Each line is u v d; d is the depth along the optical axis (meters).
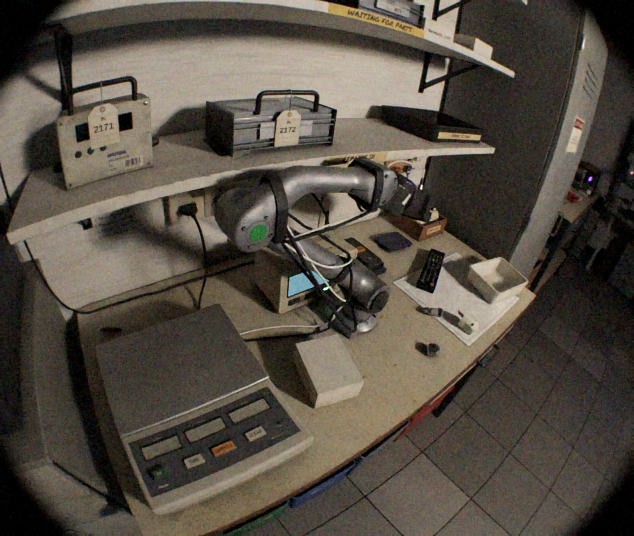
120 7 0.229
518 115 0.828
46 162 0.458
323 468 0.481
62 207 0.341
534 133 0.807
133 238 0.688
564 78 0.647
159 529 0.339
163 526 0.345
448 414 1.427
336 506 1.041
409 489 1.112
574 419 1.366
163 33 0.463
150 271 0.766
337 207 1.053
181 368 0.502
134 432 0.392
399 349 0.713
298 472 0.470
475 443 1.294
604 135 2.553
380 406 0.592
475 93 0.919
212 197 0.733
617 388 1.525
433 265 0.949
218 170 0.460
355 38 0.713
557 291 2.376
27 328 0.385
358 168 0.505
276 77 0.673
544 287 2.396
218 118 0.512
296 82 0.710
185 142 0.562
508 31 0.718
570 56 0.596
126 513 0.433
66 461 0.297
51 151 0.454
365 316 0.736
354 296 0.694
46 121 0.414
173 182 0.417
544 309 2.158
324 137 0.583
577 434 1.280
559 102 0.696
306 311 0.776
